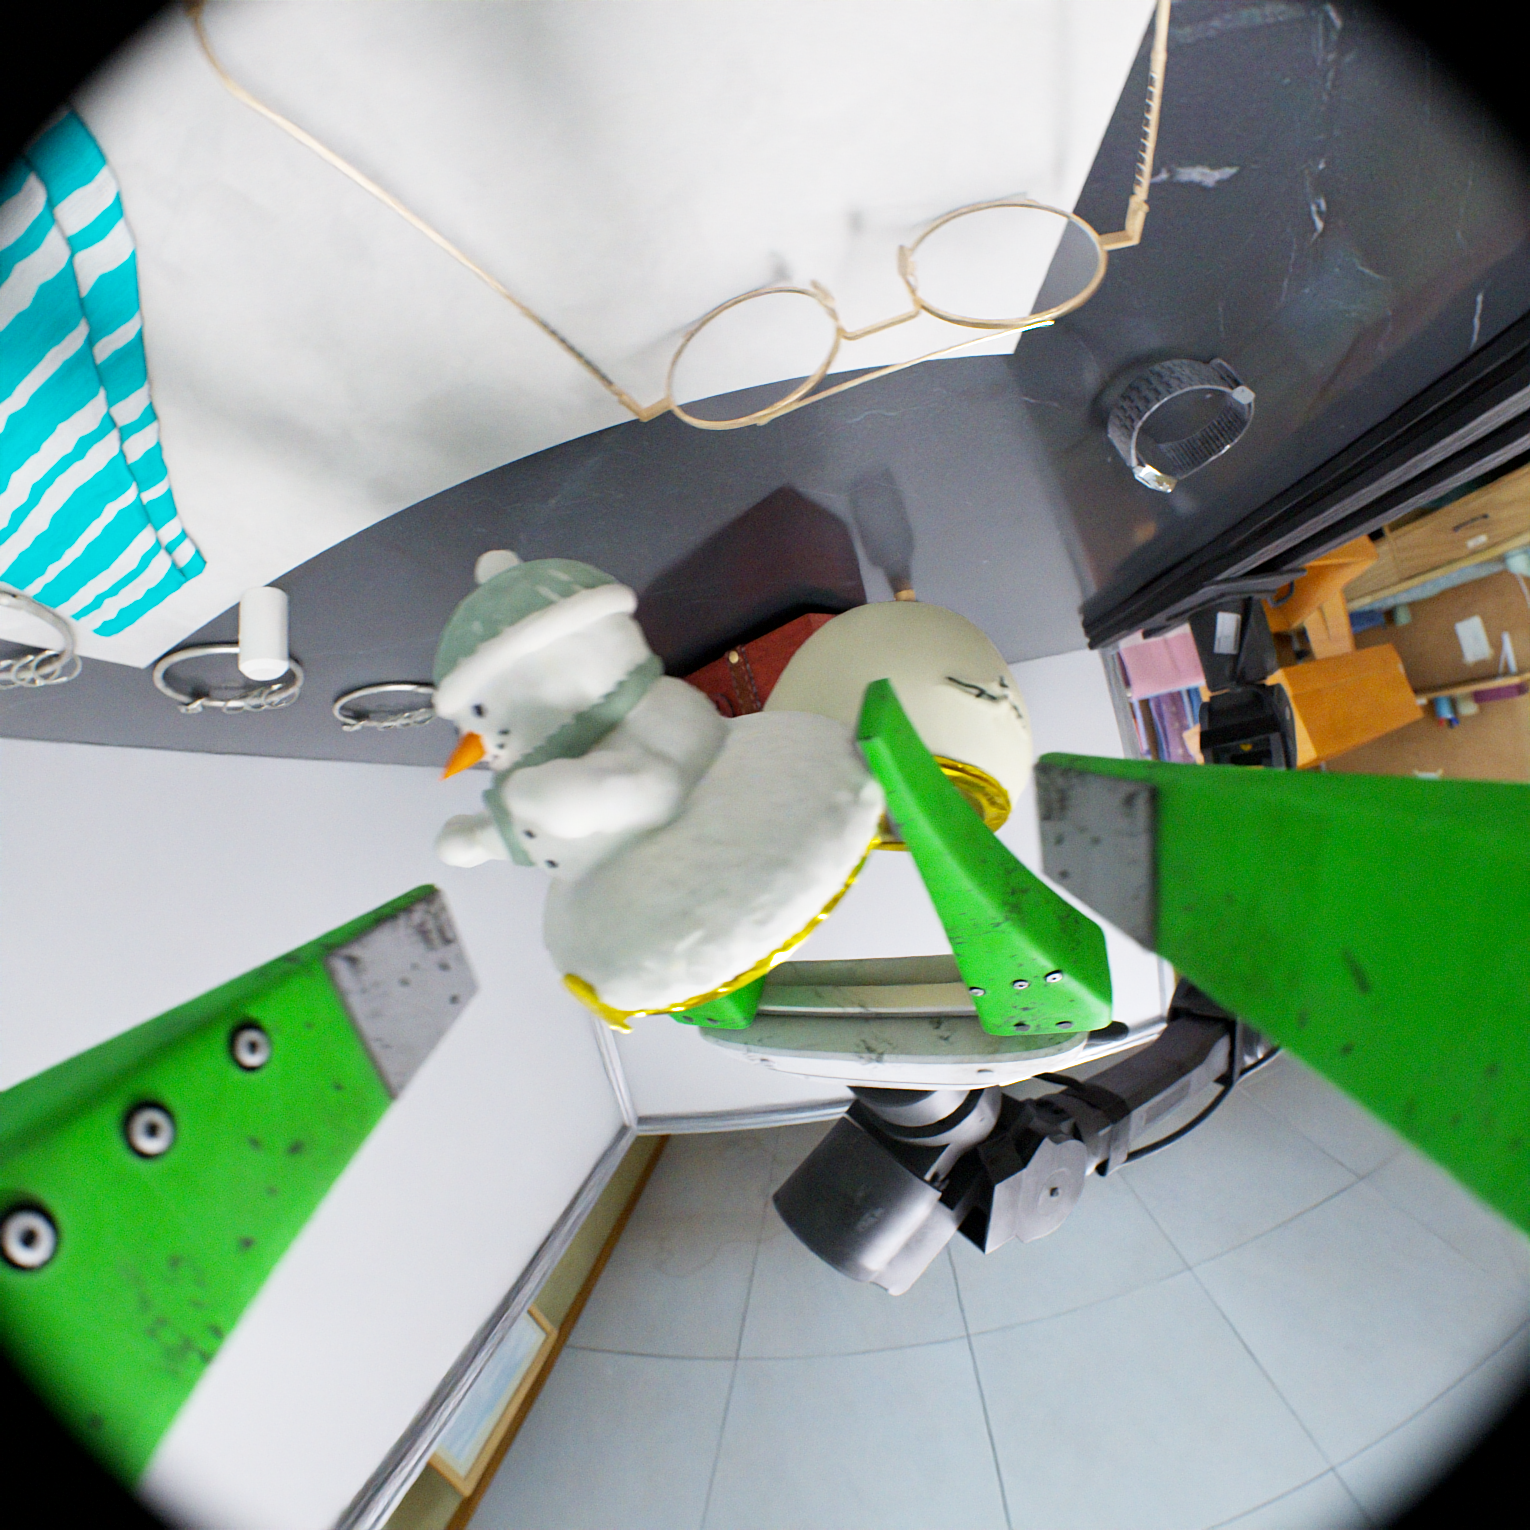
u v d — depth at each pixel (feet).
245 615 0.500
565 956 0.268
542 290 0.301
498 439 0.450
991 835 0.365
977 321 0.289
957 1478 1.647
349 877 1.392
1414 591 3.098
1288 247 0.263
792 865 0.231
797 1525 1.489
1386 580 3.337
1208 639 1.339
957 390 0.521
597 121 0.184
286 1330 0.606
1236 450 0.668
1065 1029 0.396
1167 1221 3.212
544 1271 1.509
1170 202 0.251
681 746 0.264
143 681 0.566
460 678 0.219
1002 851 0.366
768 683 1.228
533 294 0.302
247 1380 0.442
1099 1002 0.362
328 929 1.260
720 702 1.344
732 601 1.061
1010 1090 6.216
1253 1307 2.013
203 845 0.917
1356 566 3.129
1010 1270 3.363
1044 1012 0.383
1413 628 4.002
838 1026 0.535
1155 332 0.416
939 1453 1.864
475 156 0.182
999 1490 1.484
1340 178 0.171
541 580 0.233
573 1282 3.762
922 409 0.552
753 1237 4.538
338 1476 0.439
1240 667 1.257
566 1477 1.816
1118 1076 0.902
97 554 0.286
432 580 0.669
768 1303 3.589
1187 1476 1.108
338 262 0.210
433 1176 1.300
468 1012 1.765
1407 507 0.695
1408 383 0.414
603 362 0.395
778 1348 3.055
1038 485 0.772
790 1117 2.493
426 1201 1.226
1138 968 2.379
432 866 1.797
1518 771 2.817
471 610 0.228
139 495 0.277
